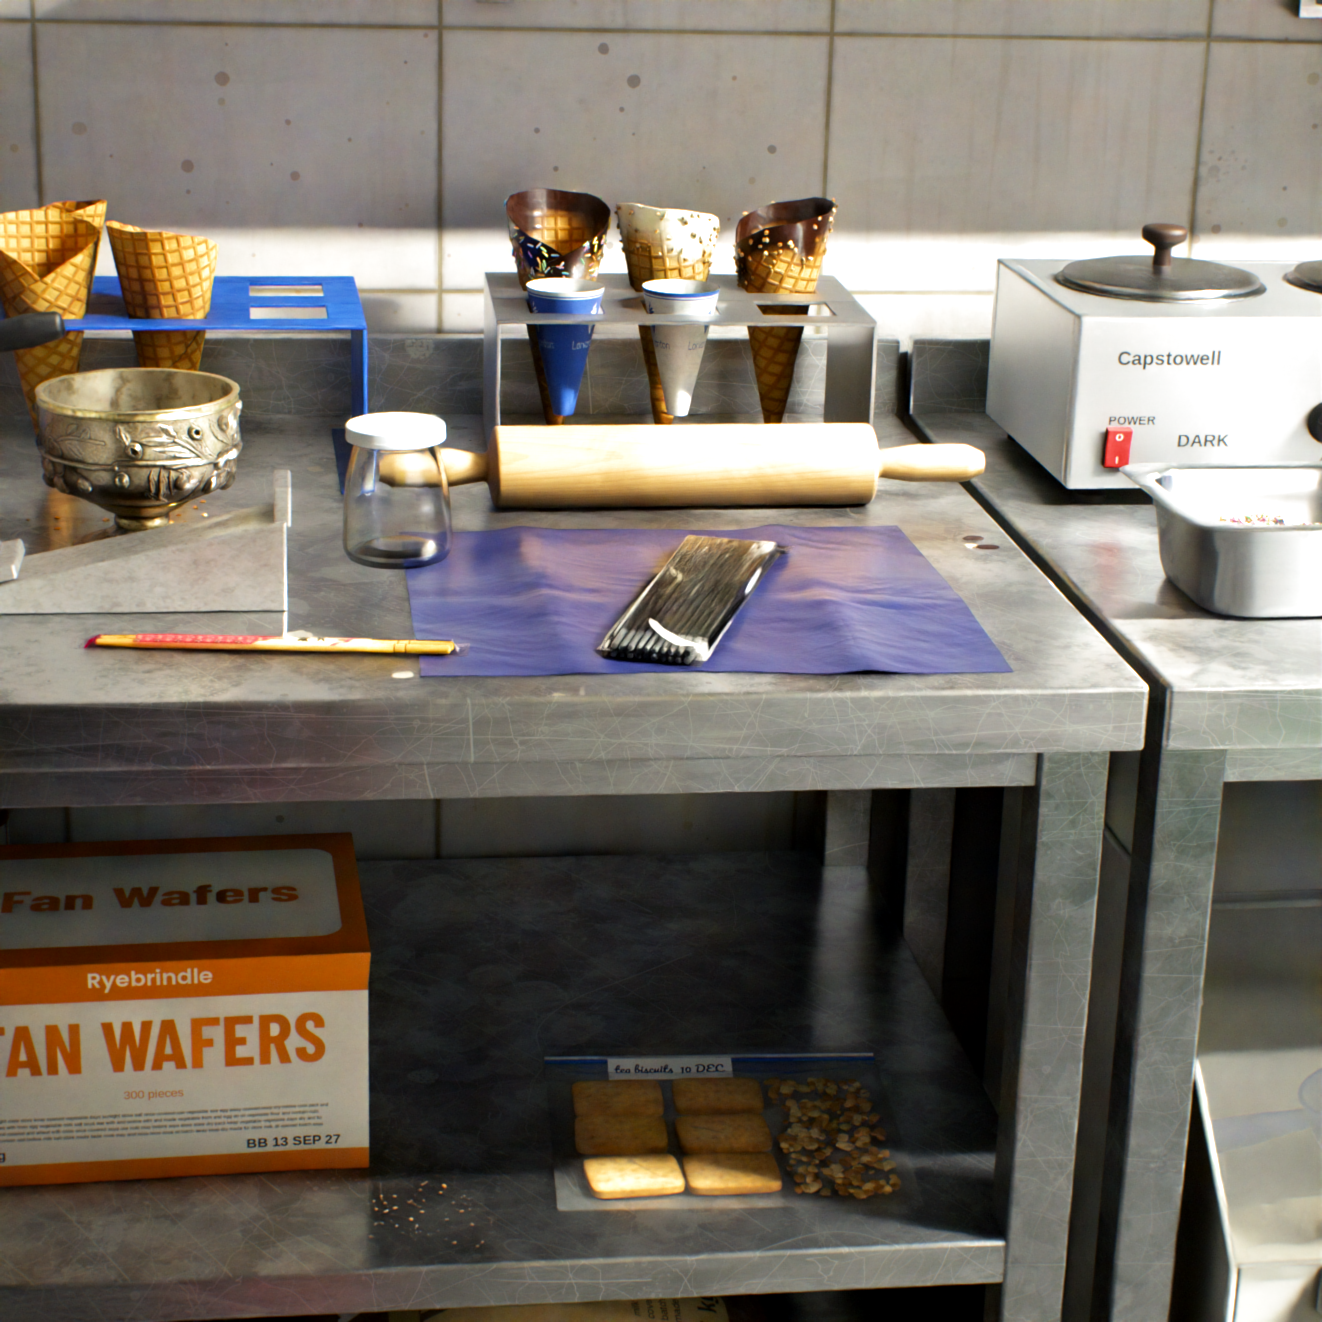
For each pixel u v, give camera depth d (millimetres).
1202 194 2159
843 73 2091
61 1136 1683
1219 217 2167
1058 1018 1615
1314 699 1537
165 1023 1670
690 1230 1662
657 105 2080
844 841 2215
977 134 2120
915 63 2096
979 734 1517
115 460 1637
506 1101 1815
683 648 1528
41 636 1548
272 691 1469
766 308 1989
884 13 2080
